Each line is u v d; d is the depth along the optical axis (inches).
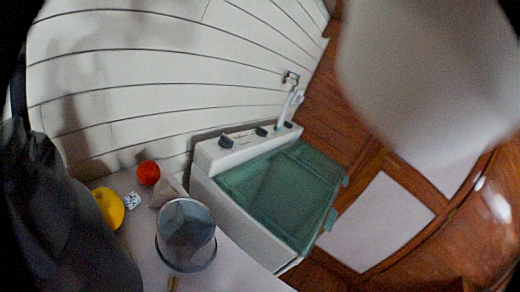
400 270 31.52
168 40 9.10
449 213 22.71
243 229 15.24
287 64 24.32
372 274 36.93
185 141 17.09
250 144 20.10
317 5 19.49
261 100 24.91
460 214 20.53
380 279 35.51
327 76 33.06
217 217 17.19
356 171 34.39
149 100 10.85
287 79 25.43
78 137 6.35
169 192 10.06
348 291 38.94
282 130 28.13
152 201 10.18
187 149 18.03
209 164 15.34
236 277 9.00
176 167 17.94
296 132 31.44
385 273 34.02
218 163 15.81
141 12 5.94
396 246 32.27
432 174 25.25
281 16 16.25
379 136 30.08
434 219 25.46
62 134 4.96
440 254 23.85
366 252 37.43
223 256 9.98
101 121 7.82
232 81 17.66
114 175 10.33
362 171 34.08
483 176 15.64
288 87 29.29
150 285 5.89
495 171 12.83
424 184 26.40
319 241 44.93
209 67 13.98
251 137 21.68
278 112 32.22
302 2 16.76
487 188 14.80
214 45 12.76
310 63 30.32
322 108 35.58
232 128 23.20
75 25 2.37
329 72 32.57
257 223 14.09
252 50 16.88
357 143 33.33
